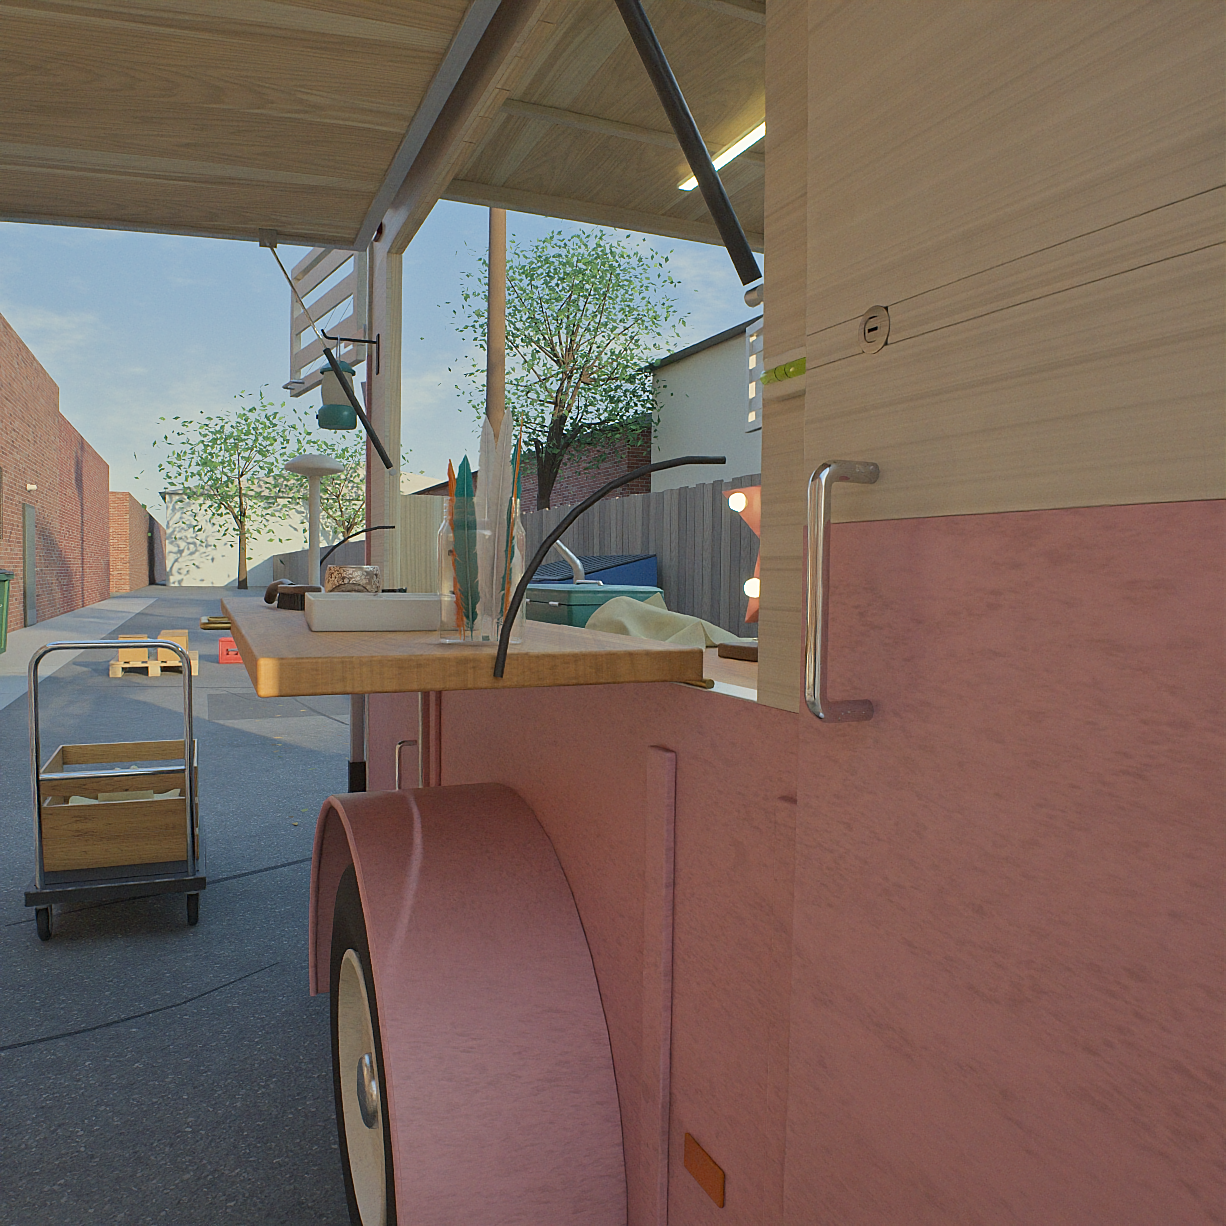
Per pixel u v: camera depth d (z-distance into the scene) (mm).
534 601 1685
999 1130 496
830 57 624
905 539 566
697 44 1840
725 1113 821
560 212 2637
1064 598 460
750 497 1175
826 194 632
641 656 823
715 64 1915
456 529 836
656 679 830
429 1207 931
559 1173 989
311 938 1654
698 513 7911
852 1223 612
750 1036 783
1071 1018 455
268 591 1653
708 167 756
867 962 600
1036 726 477
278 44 1369
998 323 496
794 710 723
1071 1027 455
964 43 512
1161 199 406
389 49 1398
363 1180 1367
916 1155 556
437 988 1023
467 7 1292
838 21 615
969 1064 518
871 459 594
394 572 2332
